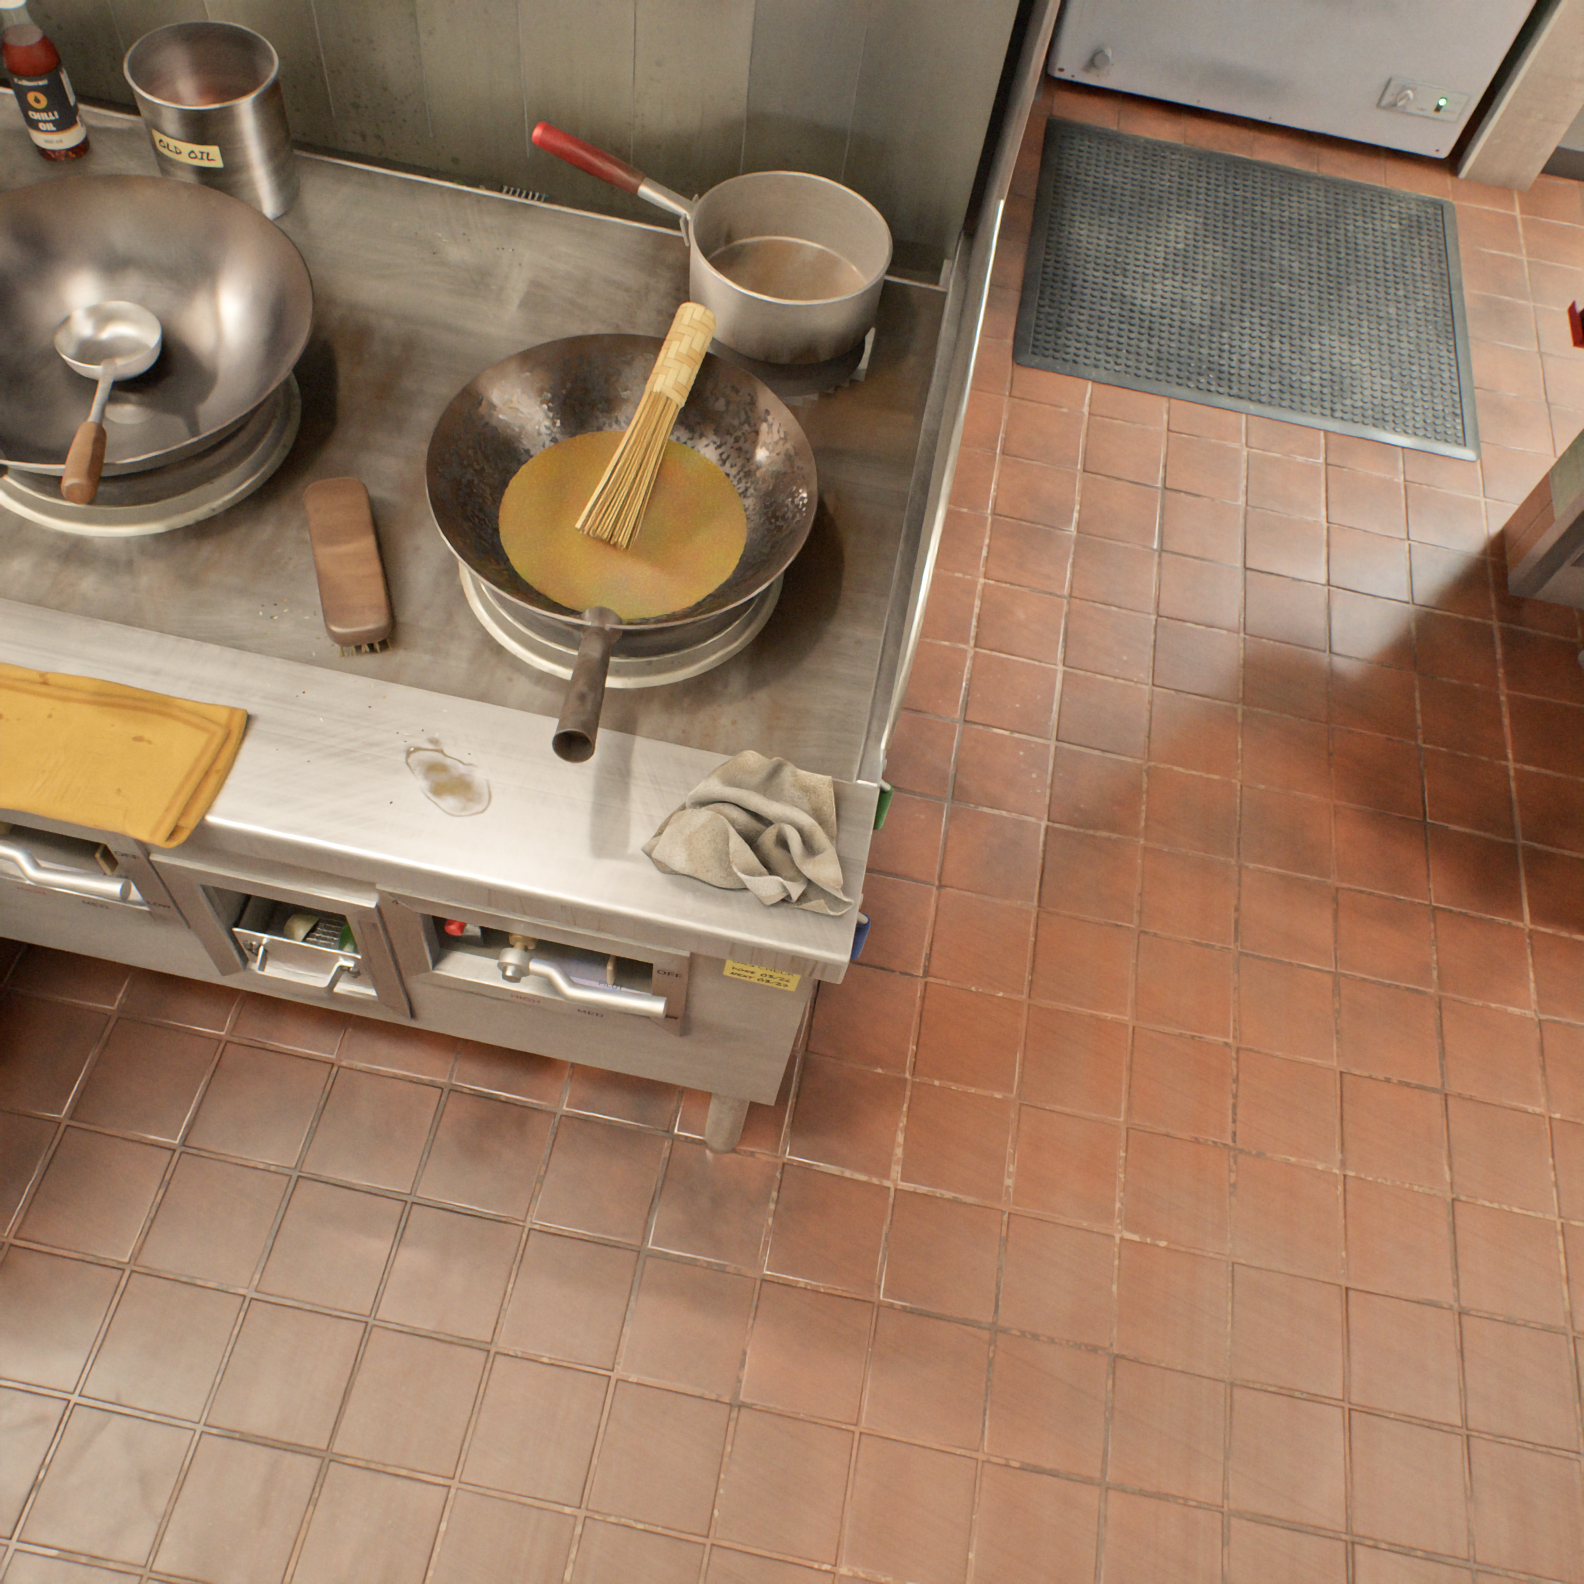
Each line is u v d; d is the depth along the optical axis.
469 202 1.614
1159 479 2.615
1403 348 2.867
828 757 1.275
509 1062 1.920
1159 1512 1.713
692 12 1.481
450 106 1.630
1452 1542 1.730
